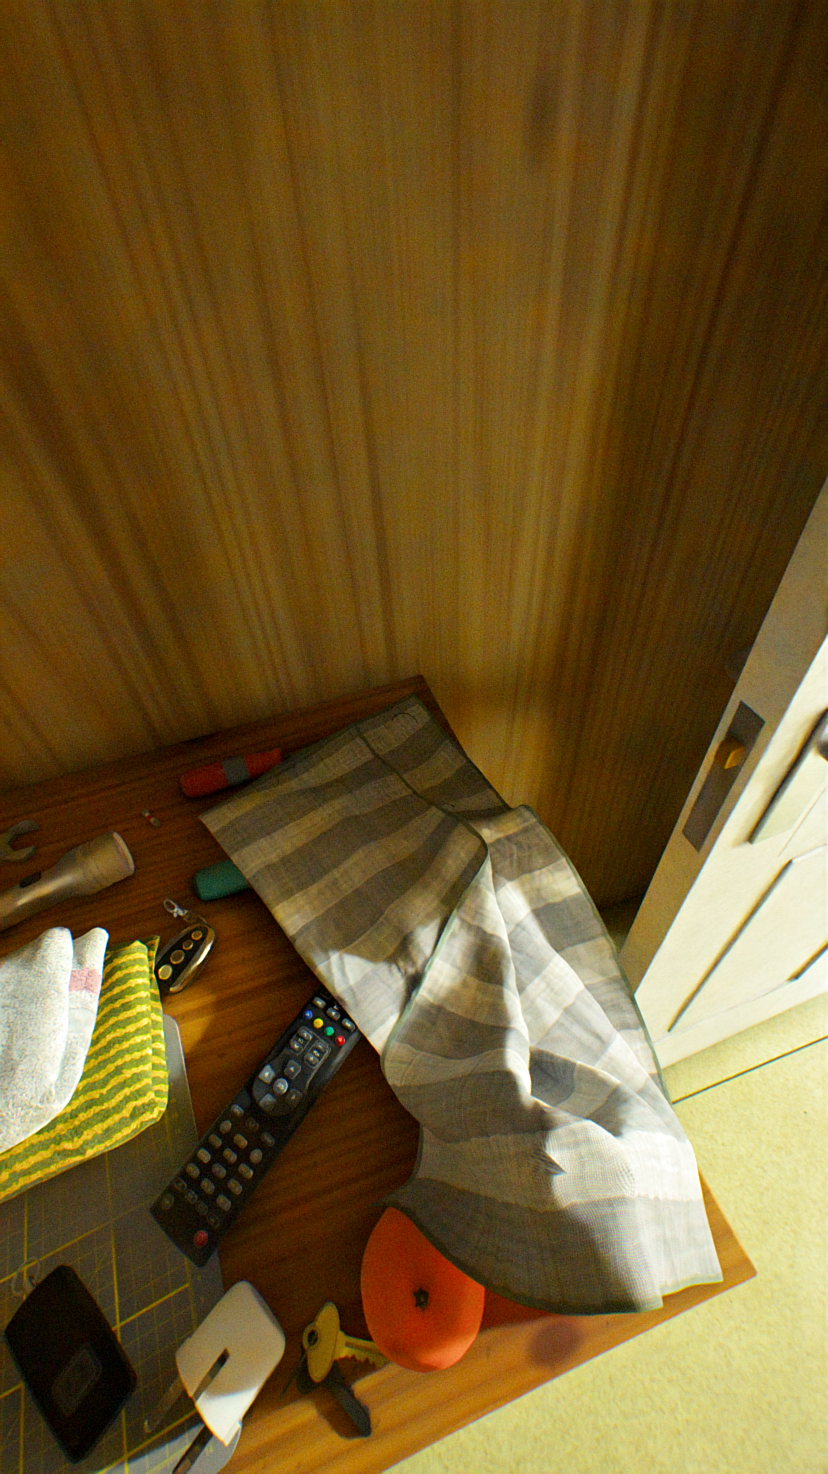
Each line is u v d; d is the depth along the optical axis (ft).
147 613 1.899
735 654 1.665
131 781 2.155
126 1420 1.122
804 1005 4.109
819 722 1.385
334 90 1.271
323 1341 1.158
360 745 2.151
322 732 2.249
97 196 1.263
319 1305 1.204
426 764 2.079
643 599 2.561
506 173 1.451
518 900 1.660
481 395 1.777
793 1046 3.950
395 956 1.576
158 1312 1.210
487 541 2.121
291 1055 1.440
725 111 1.516
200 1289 1.226
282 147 1.300
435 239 1.490
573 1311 0.867
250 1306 1.100
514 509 2.070
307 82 1.252
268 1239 1.276
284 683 2.254
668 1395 3.005
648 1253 0.886
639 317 1.773
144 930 1.767
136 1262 1.262
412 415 1.753
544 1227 0.916
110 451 1.571
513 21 1.293
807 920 2.634
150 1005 1.561
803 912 2.518
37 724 2.037
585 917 1.634
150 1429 1.051
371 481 1.845
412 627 2.270
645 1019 2.770
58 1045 1.379
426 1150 1.344
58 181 1.233
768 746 1.375
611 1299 0.853
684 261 1.711
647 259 1.676
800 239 1.777
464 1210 1.155
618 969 1.570
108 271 1.341
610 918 4.617
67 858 1.788
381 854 1.792
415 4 1.233
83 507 1.639
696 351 1.899
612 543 2.305
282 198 1.352
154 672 2.048
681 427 2.063
